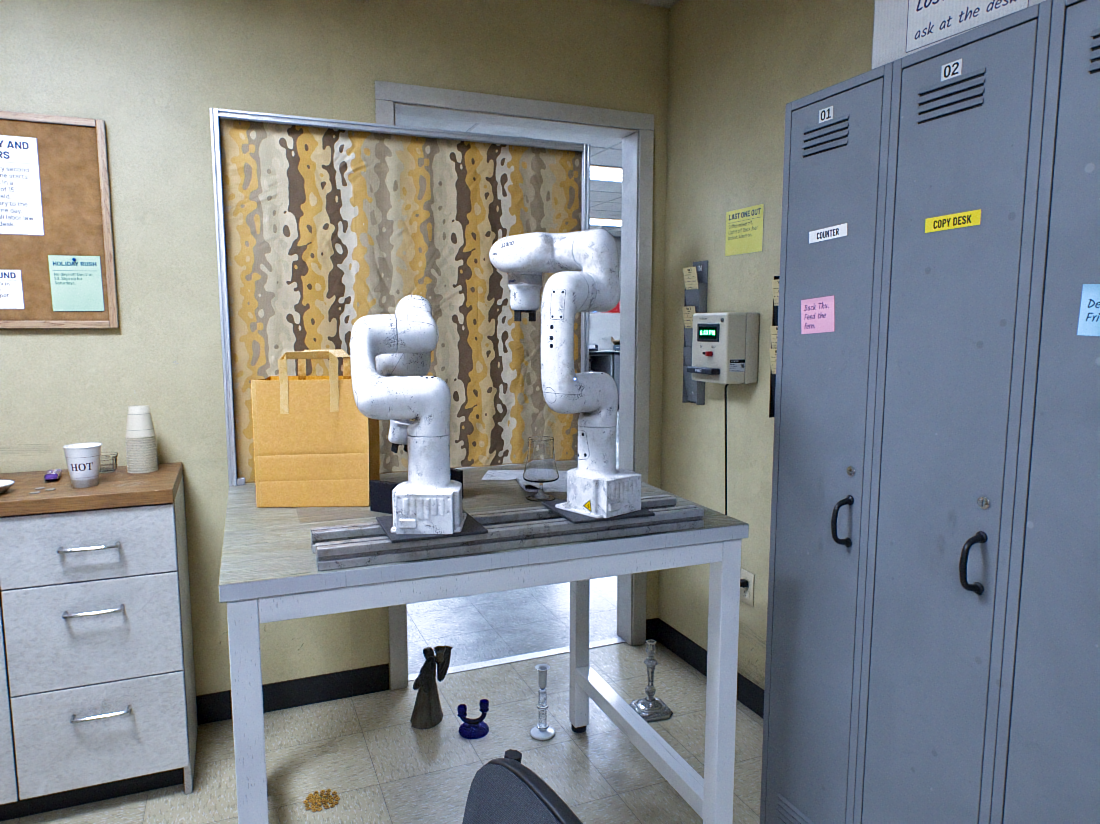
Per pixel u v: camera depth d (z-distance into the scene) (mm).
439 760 2297
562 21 2715
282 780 2196
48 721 1958
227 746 2373
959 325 1315
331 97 2447
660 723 2510
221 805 2081
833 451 1606
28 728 1942
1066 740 1176
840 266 1563
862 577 1547
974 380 1293
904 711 1464
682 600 2978
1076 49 1115
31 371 2216
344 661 2669
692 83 2753
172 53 2263
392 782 2186
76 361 2256
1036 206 1182
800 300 1677
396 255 2127
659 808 2069
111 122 2223
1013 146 1210
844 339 1562
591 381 1499
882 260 1464
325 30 2418
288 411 1749
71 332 2243
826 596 1645
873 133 1468
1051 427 1175
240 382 2016
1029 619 1222
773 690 1826
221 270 1951
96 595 1968
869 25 1996
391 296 2137
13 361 2196
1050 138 1156
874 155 1469
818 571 1664
